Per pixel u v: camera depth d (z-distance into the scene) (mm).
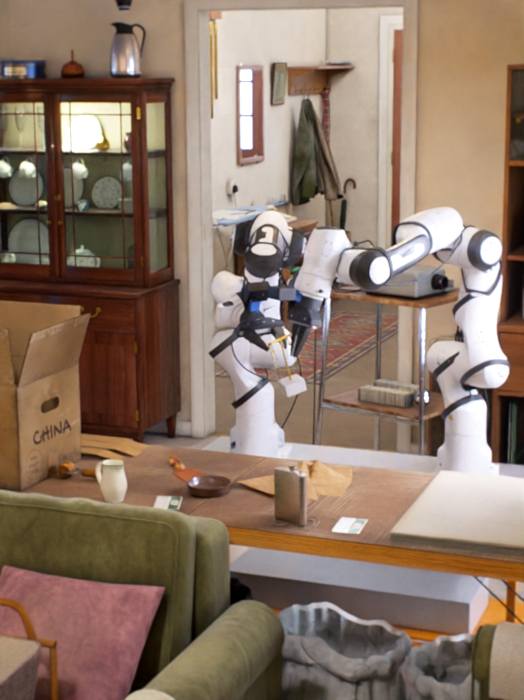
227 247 9149
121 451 3767
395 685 3448
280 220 3898
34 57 6584
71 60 6330
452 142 5910
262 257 3586
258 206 9021
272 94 9673
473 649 2809
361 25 10580
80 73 6307
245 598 3741
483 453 3769
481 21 5765
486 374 3650
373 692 3402
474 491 3317
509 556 2943
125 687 2738
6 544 2996
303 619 3624
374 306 10161
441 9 5818
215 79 8687
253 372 4013
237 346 3940
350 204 10892
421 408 5066
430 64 5880
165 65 6338
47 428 3503
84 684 2721
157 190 6449
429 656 3478
